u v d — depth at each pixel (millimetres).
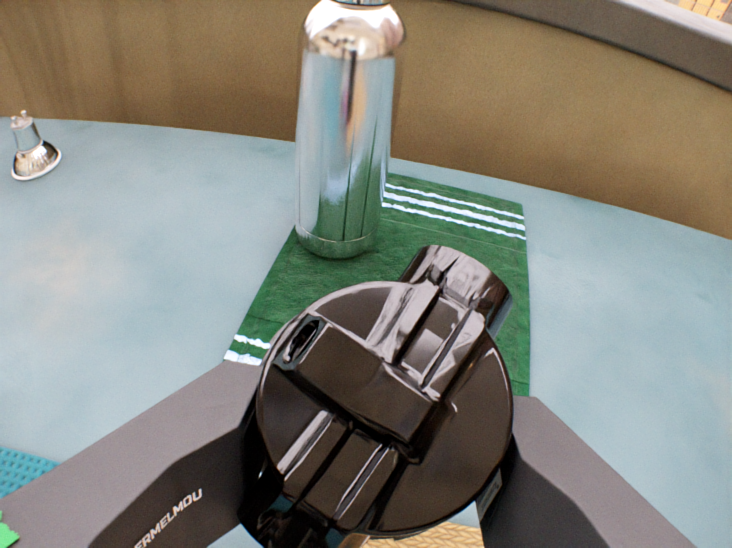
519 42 491
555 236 421
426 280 78
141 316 304
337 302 78
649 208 628
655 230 455
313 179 304
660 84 486
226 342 300
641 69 479
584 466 69
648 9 412
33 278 311
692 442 277
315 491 67
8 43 545
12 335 273
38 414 238
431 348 76
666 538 52
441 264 87
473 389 74
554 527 64
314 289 336
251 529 69
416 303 76
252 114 616
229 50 546
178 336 297
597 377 313
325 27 230
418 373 74
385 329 76
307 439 69
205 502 68
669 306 374
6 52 556
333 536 64
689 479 256
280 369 72
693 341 347
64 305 299
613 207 473
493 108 562
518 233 409
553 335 336
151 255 345
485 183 466
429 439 70
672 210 622
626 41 442
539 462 70
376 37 232
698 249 445
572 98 530
